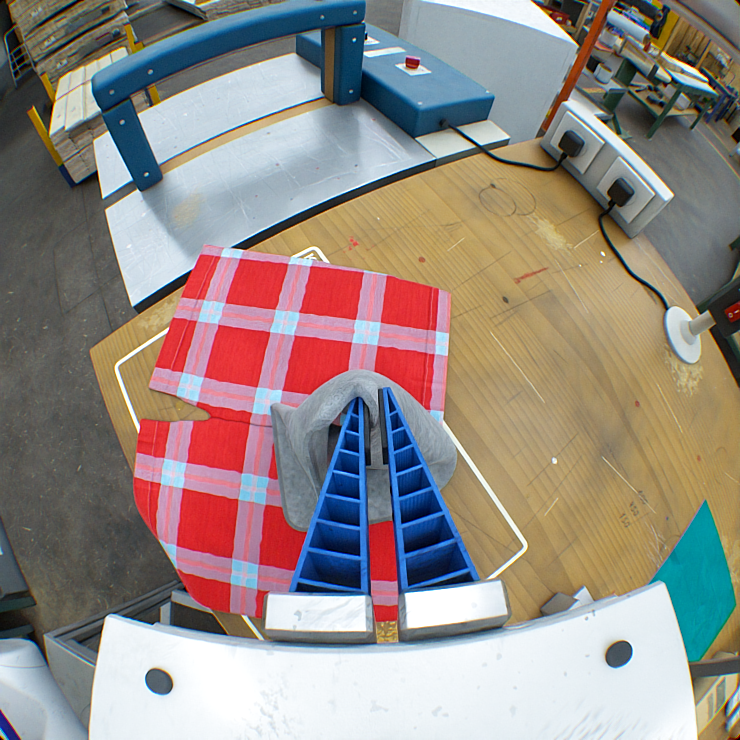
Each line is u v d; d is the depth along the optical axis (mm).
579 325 448
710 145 2680
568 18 2814
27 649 221
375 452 215
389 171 504
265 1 2312
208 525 338
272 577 327
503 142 569
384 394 150
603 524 368
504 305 446
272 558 334
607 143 441
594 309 458
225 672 50
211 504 345
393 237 464
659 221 1826
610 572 349
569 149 487
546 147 556
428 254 460
